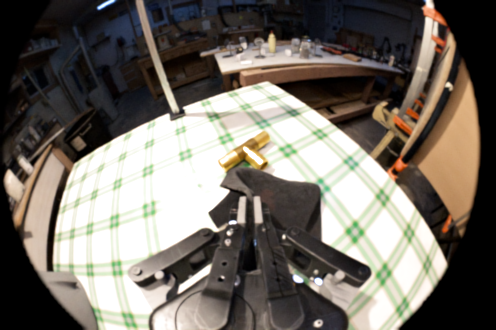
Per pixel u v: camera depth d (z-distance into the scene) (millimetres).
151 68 2495
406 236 125
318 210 213
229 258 56
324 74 855
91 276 119
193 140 386
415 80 255
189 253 63
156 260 54
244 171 253
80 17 894
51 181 374
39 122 597
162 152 367
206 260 75
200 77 2695
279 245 68
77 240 171
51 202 320
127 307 99
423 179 711
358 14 2554
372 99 1431
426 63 260
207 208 250
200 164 325
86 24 1558
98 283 114
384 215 175
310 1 3788
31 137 447
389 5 1299
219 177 296
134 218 236
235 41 2476
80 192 282
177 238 211
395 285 72
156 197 272
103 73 2615
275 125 391
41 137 581
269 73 760
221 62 946
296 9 2819
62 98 1251
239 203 114
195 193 274
